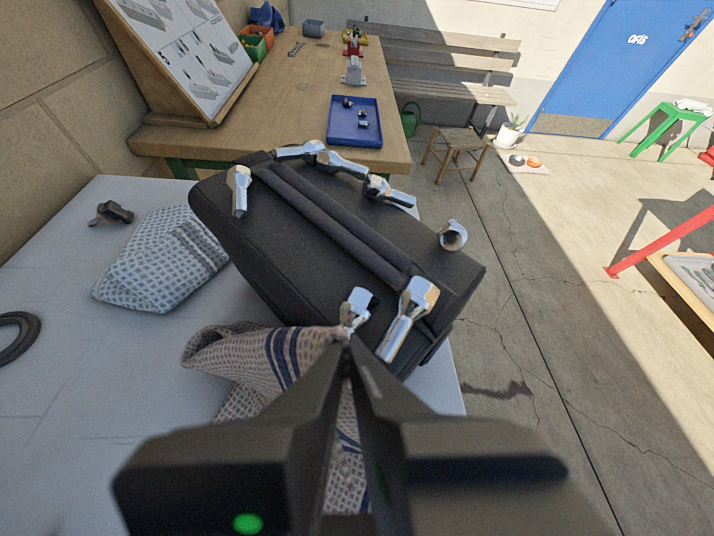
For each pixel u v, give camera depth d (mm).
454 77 2365
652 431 1080
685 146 2950
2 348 277
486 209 1907
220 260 353
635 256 1477
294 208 208
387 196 216
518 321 1347
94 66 465
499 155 2415
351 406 132
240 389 265
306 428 54
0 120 340
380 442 61
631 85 2433
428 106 2569
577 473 967
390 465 53
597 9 1998
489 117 2194
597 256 1706
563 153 2584
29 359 273
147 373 275
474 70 2321
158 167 640
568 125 2737
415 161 2230
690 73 2357
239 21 1084
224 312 325
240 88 706
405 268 168
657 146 2905
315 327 137
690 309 1502
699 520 915
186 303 327
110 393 261
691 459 1030
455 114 2634
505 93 2215
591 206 2056
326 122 667
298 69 890
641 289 1562
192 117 596
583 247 1747
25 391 255
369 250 174
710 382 1237
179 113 592
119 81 518
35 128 379
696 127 2396
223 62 686
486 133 2704
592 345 1300
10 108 350
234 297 339
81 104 444
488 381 1144
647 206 2131
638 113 2644
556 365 1219
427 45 2171
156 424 249
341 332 110
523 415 1072
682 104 2384
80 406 252
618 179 2363
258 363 183
